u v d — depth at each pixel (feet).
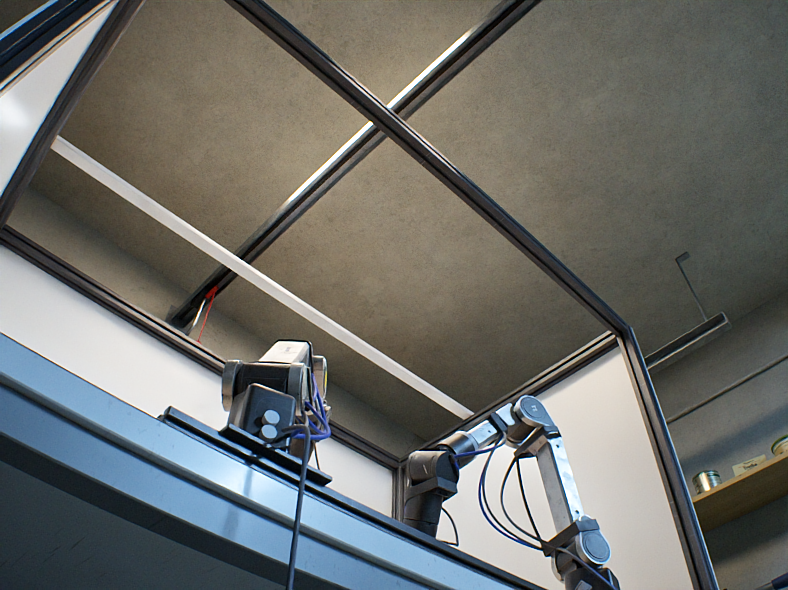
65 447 1.559
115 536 2.038
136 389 5.555
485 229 7.551
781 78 6.210
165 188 7.182
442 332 8.652
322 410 3.056
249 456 2.002
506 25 5.499
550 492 3.736
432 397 6.758
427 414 9.795
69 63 3.894
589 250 7.738
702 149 6.801
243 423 2.112
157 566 2.177
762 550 6.513
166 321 7.628
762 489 6.540
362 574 2.037
